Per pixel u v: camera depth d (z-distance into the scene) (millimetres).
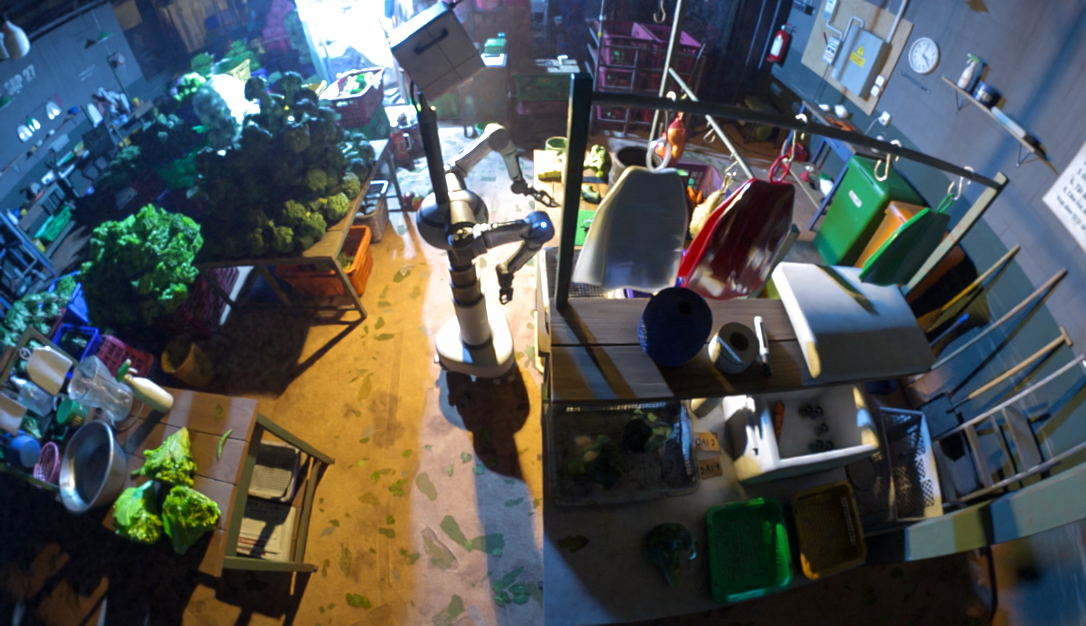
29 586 844
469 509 1629
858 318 688
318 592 1337
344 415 1889
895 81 1928
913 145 1904
